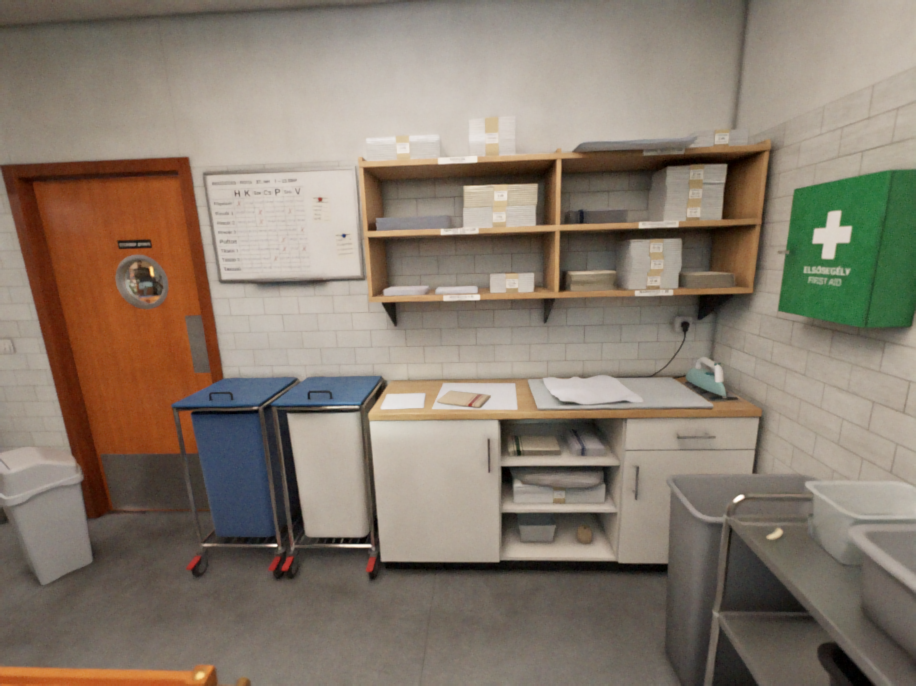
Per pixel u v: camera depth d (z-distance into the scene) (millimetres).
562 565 2176
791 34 1707
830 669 925
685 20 2006
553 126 2132
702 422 1903
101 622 1951
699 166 1877
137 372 2586
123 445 2700
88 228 2407
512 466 2176
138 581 2195
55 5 1986
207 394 2179
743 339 2057
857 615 883
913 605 767
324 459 2125
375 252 2075
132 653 1792
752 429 1899
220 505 2216
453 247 2284
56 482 2155
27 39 2157
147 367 2576
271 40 2106
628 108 2098
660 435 1925
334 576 2188
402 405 2028
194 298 2468
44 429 2642
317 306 2390
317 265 2325
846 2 1451
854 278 1272
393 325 2393
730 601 1437
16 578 2242
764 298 1899
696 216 1923
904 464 1281
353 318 2395
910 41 1240
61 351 2531
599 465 2149
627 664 1679
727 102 2072
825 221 1375
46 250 2454
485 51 2073
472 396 2090
